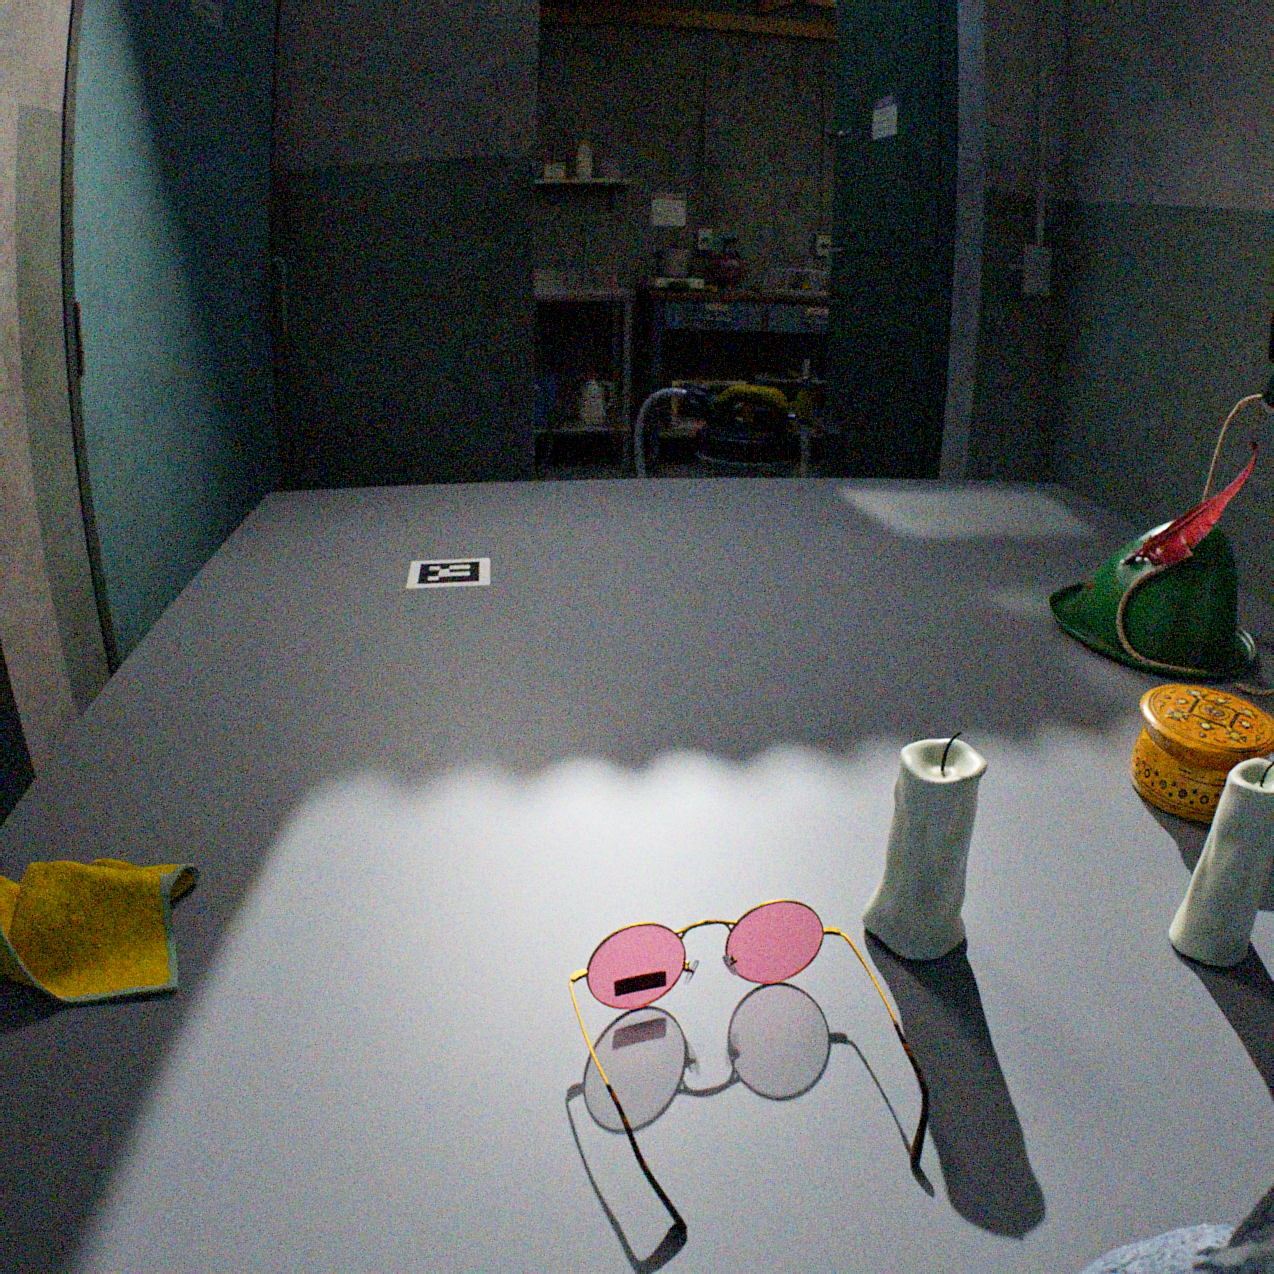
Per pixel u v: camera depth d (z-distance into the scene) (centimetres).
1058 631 92.4
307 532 118.8
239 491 154.7
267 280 168.6
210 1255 29.0
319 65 164.4
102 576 94.9
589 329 497.9
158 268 108.8
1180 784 59.6
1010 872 55.7
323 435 194.4
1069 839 58.7
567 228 475.7
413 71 168.4
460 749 69.5
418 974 47.1
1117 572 88.9
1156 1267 22.6
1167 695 64.7
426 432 197.7
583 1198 34.4
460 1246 31.6
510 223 184.0
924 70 217.5
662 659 84.9
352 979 46.3
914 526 125.6
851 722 74.4
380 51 165.5
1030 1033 42.7
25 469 75.6
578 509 129.1
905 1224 32.6
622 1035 43.8
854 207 285.7
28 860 52.1
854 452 304.0
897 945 48.9
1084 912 51.5
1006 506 137.7
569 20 427.8
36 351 76.2
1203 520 76.6
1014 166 192.3
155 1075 37.9
